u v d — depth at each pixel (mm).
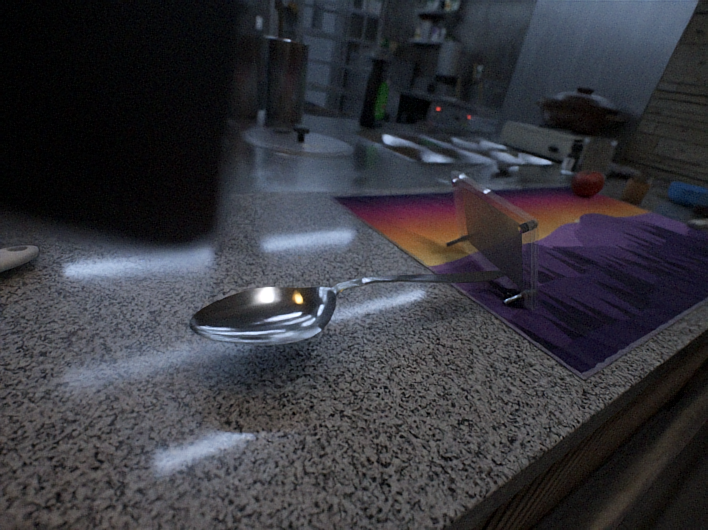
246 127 923
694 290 471
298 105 1106
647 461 299
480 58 4145
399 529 168
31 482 161
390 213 537
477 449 212
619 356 315
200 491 169
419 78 4899
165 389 213
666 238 661
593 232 620
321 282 343
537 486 569
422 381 253
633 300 416
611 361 307
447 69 4080
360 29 4927
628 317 379
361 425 214
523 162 1146
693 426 348
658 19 1281
